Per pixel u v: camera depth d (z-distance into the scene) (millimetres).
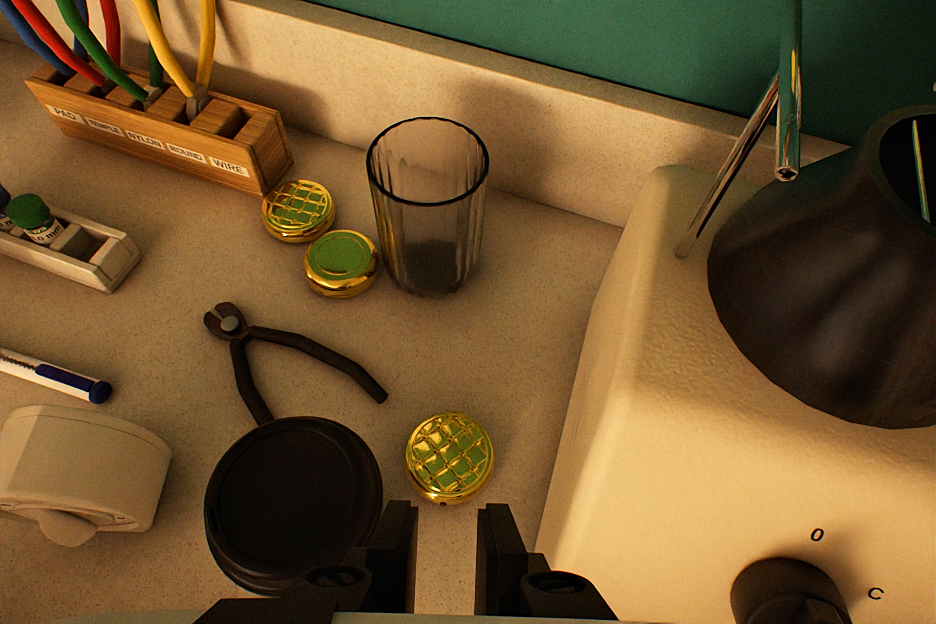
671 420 188
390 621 63
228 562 197
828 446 183
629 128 347
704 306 208
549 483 321
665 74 335
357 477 215
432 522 309
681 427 188
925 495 178
